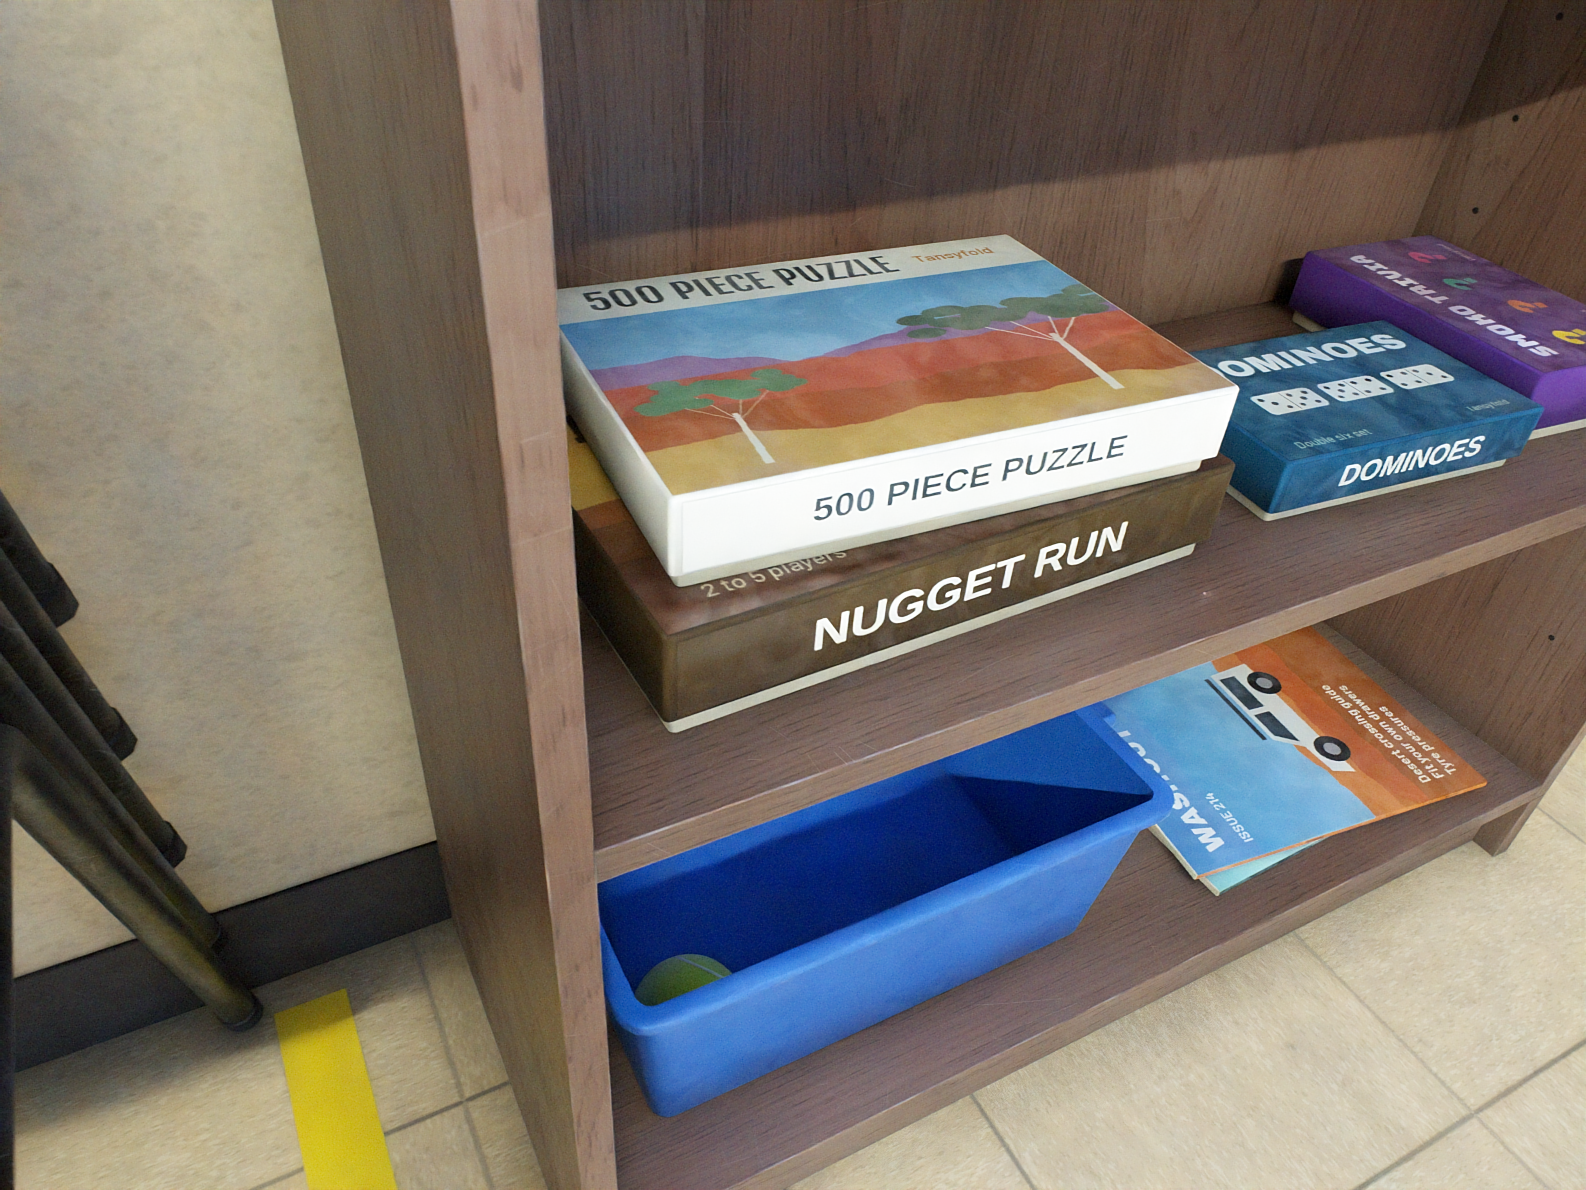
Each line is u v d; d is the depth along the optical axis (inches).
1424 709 37.85
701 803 17.15
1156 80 26.84
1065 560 20.57
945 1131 29.33
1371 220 33.45
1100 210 28.36
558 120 20.99
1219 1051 31.54
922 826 32.46
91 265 19.64
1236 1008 32.62
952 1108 29.82
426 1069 29.83
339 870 30.48
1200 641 20.89
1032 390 19.60
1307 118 29.85
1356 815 33.34
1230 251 31.41
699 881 30.53
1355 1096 30.73
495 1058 30.17
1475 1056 31.87
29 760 16.47
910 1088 26.51
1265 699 37.07
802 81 22.76
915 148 24.86
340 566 25.24
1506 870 37.18
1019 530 19.46
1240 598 21.93
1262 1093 30.64
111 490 21.98
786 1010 24.42
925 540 19.03
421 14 9.98
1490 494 25.48
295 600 25.20
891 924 23.40
